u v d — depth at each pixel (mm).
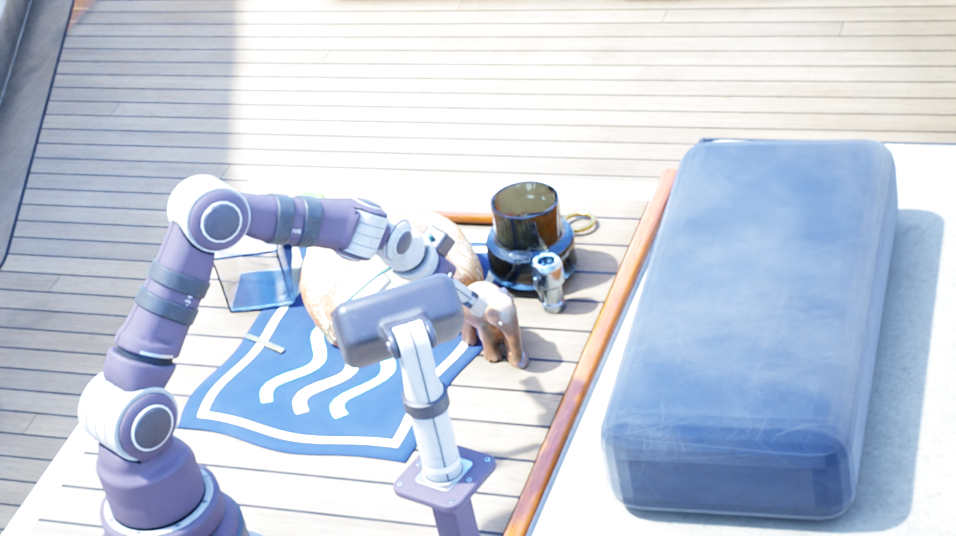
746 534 1656
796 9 3746
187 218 1689
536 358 2095
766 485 1624
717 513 1669
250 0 4263
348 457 2029
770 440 1606
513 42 3874
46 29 4354
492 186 2389
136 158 3818
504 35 3904
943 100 3398
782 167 1899
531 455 1973
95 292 3470
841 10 3708
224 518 1805
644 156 3452
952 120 3345
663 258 1824
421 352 1435
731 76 3603
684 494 1657
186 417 2138
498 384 2073
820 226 1811
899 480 1671
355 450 2033
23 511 2078
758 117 3476
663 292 1780
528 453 1976
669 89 3612
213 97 3950
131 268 3508
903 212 1969
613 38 3804
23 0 4404
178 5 4317
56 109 4048
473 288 2082
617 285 2111
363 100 3815
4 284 3553
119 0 4399
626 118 3564
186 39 4179
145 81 4065
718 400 1647
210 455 2079
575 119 3597
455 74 3821
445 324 1473
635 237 2175
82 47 4250
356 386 2120
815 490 1612
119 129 3925
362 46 3991
